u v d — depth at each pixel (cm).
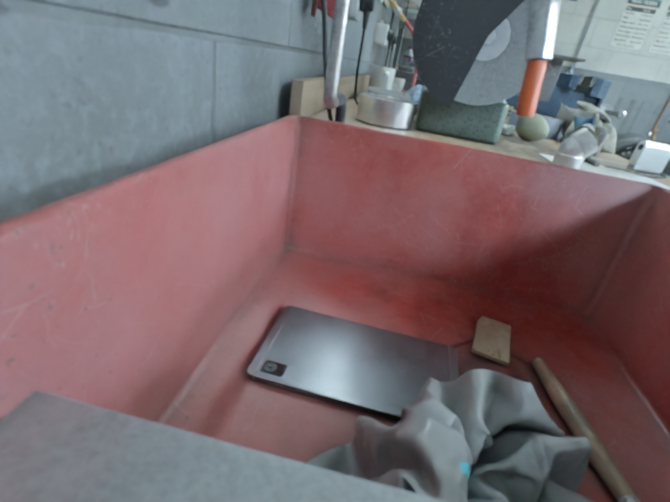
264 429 32.7
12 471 15.1
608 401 42.3
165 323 29.6
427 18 57.6
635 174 67.5
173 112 34.2
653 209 49.0
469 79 61.4
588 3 371.6
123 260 22.9
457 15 56.7
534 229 54.4
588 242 53.8
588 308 57.9
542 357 47.5
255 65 49.4
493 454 31.8
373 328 46.3
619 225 52.0
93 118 25.5
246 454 17.2
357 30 119.5
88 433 16.9
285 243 62.2
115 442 16.7
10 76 19.6
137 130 30.0
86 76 24.2
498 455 31.4
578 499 27.8
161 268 27.3
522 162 50.8
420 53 59.8
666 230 46.0
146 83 29.8
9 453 15.7
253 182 42.0
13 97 20.0
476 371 32.0
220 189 34.1
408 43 414.1
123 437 17.0
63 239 18.1
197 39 35.3
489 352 45.9
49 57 21.5
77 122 24.3
